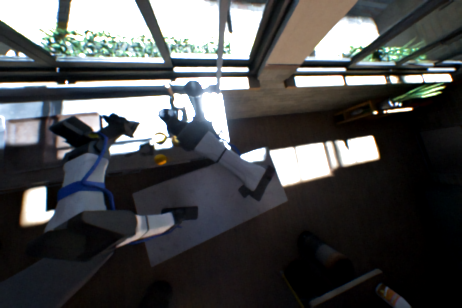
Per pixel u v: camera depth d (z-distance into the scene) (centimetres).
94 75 66.6
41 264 82.6
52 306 73.2
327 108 187.3
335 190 178.1
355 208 179.8
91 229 20.9
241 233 144.2
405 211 197.0
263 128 171.7
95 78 67.5
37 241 18.6
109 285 114.7
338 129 197.3
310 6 47.3
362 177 191.3
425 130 223.0
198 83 51.9
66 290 81.1
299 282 138.5
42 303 71.6
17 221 109.7
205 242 135.5
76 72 63.1
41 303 71.4
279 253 148.9
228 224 63.2
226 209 64.1
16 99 55.3
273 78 89.6
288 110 166.6
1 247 105.2
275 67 77.2
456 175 197.9
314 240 141.3
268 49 68.2
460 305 180.5
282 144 173.4
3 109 53.9
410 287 176.5
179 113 68.4
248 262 140.7
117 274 117.0
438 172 217.8
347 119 180.7
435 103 207.1
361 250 170.9
